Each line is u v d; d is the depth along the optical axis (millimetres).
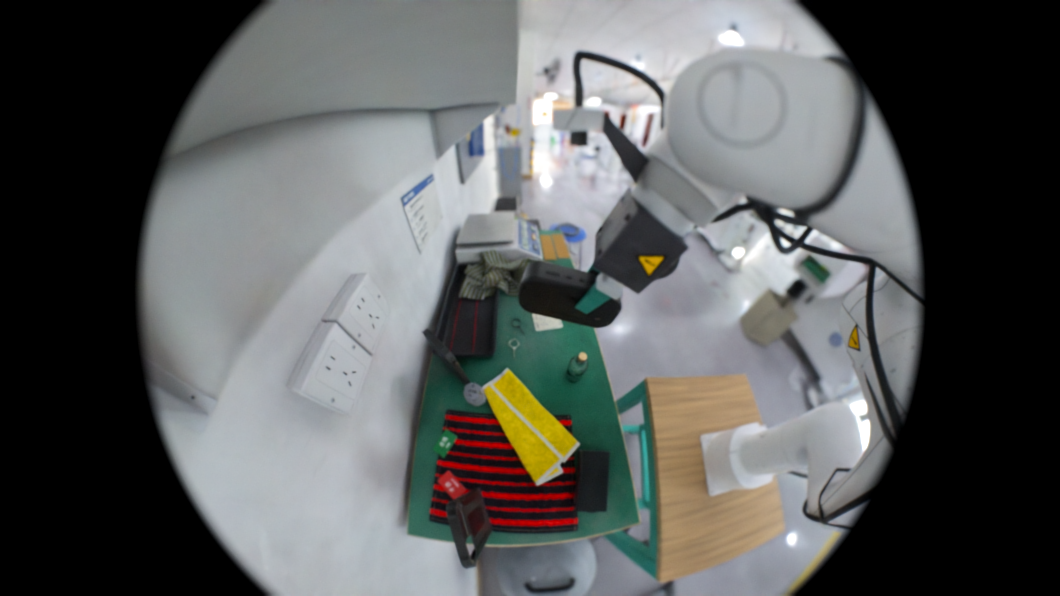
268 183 94
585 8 1281
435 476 280
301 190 135
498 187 2024
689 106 56
